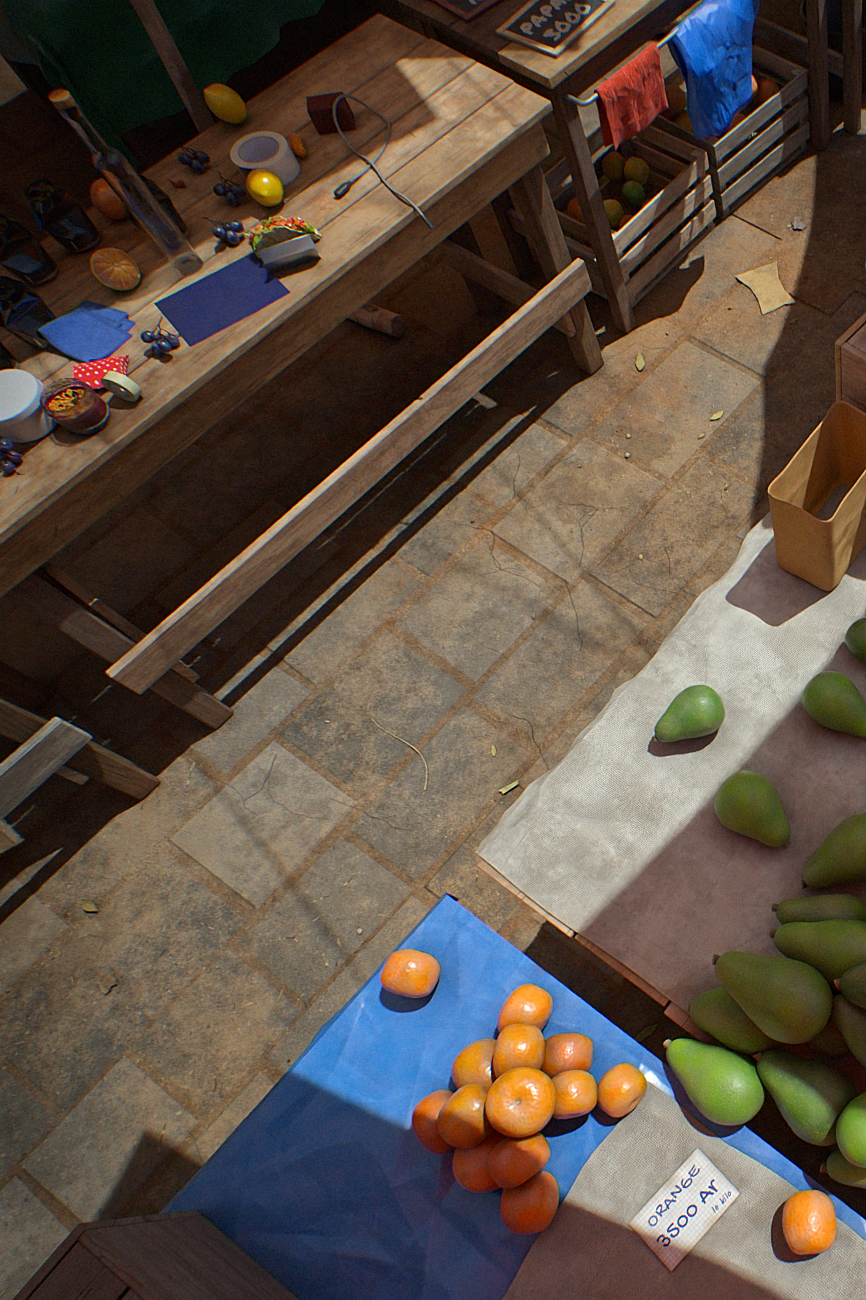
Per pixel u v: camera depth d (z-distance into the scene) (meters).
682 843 1.398
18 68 2.990
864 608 1.560
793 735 1.468
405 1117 1.246
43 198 1.780
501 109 2.059
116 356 1.770
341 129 2.018
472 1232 1.194
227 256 1.875
